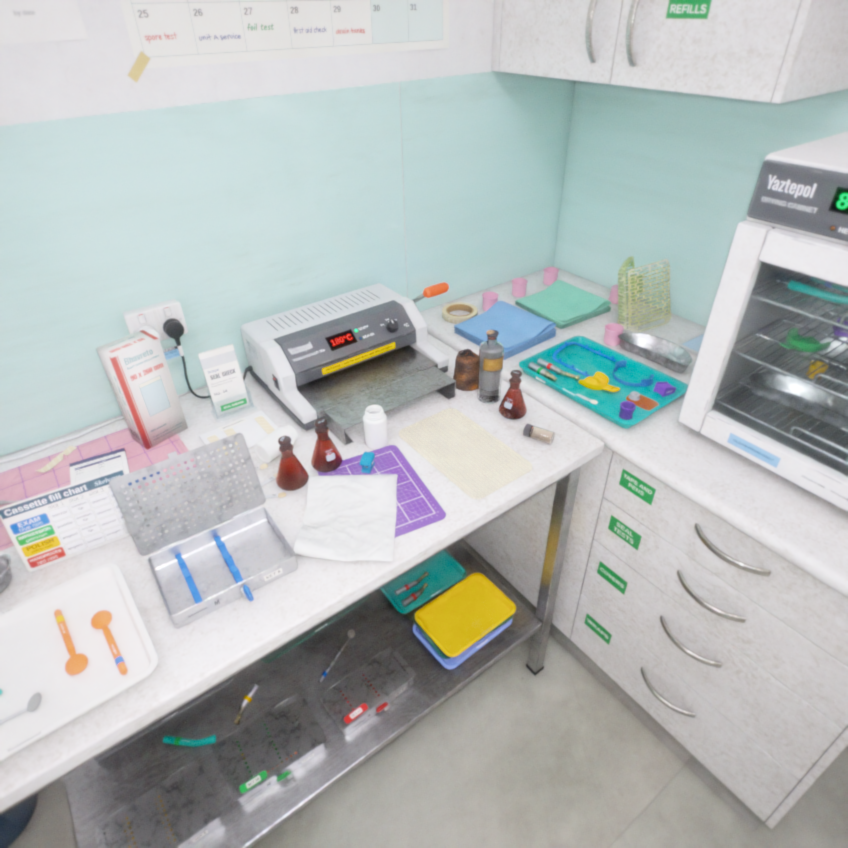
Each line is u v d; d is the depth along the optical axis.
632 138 1.594
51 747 0.744
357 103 1.320
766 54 0.995
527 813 1.449
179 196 1.189
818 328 1.284
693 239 1.560
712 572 1.170
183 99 1.117
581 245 1.870
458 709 1.661
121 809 1.206
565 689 1.703
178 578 0.955
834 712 1.055
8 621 0.886
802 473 1.057
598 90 1.623
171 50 1.069
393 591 1.673
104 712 0.779
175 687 0.806
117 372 1.113
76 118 1.028
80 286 1.158
